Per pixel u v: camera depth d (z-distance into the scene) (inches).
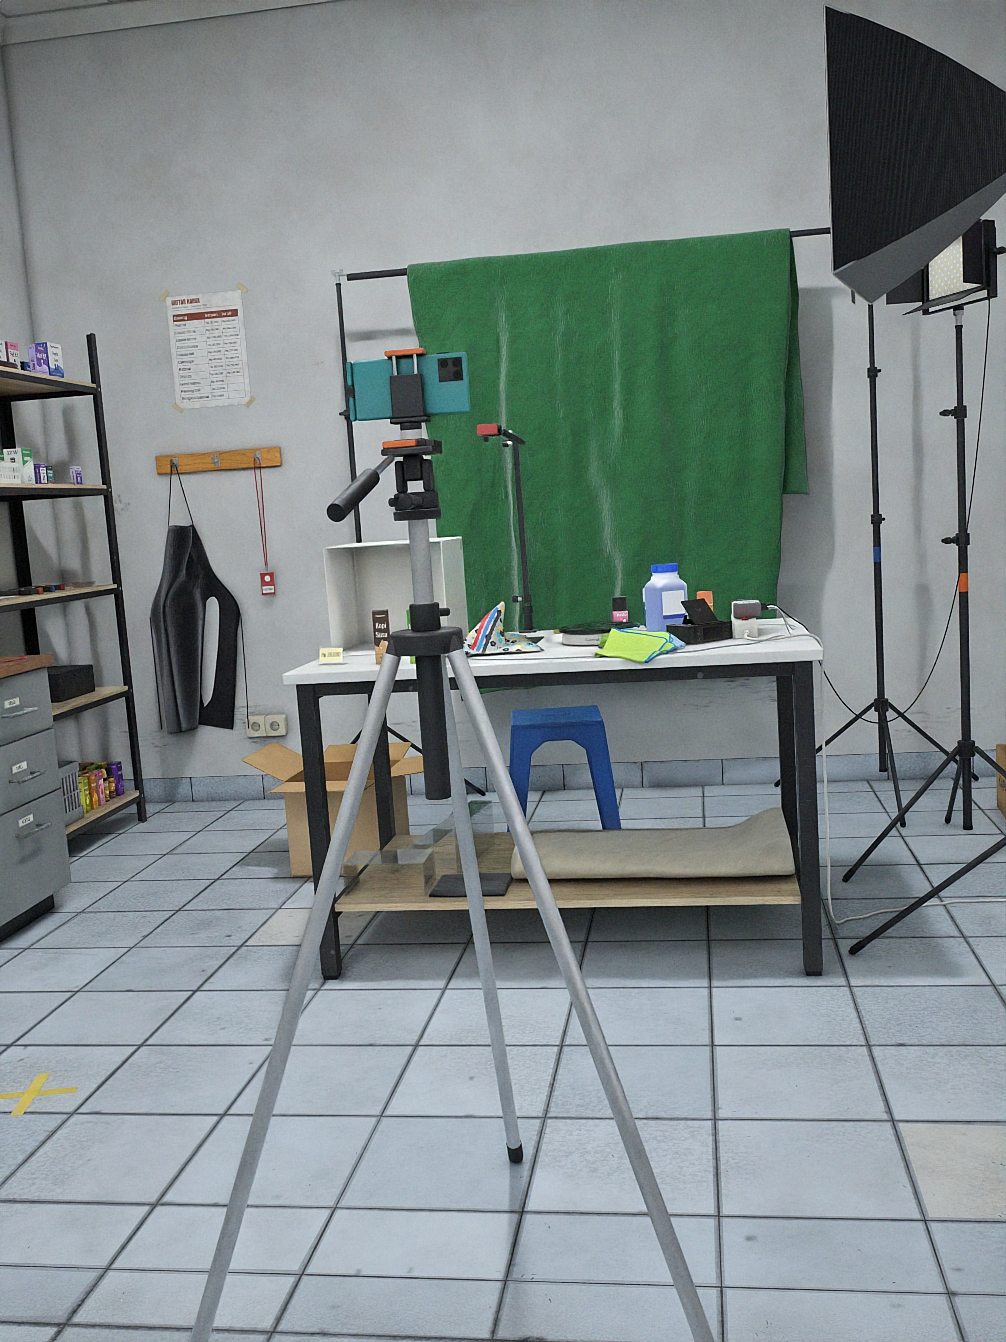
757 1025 100.50
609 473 168.20
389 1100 91.81
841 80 95.10
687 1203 75.83
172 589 187.35
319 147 180.43
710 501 167.81
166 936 132.38
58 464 192.94
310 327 184.26
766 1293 66.82
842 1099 87.43
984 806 162.82
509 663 108.76
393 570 132.26
